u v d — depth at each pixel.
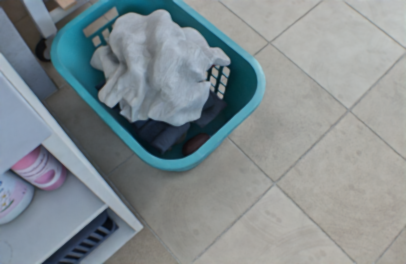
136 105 0.826
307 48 1.228
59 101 1.151
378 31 1.258
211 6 1.296
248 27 1.261
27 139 0.315
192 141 1.038
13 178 0.567
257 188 1.046
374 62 1.209
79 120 1.126
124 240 0.894
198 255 0.977
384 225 1.003
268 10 1.290
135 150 0.812
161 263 0.967
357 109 1.141
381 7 1.301
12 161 0.320
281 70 1.195
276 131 1.113
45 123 0.336
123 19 0.900
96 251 0.884
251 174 1.061
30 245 0.604
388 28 1.264
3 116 0.273
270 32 1.253
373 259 0.968
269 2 1.304
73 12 1.288
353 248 0.980
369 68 1.199
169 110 0.827
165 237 0.993
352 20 1.276
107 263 0.966
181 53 0.812
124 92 0.840
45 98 1.158
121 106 0.863
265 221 1.010
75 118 1.129
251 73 0.911
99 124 1.121
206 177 1.058
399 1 1.314
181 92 0.818
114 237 0.897
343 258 0.970
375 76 1.188
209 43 0.973
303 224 1.006
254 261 0.969
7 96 0.262
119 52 0.862
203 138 1.037
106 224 0.905
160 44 0.801
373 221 1.008
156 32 0.819
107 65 0.869
